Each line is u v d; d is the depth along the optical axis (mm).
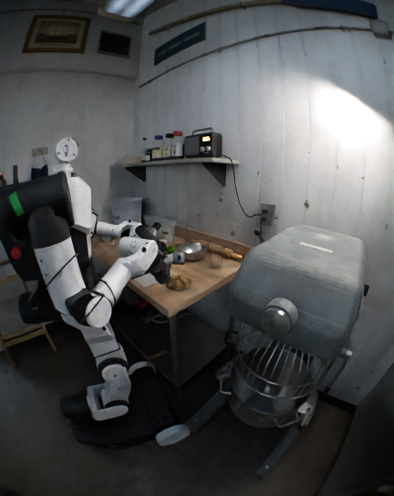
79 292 399
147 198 1873
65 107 1252
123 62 1393
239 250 1261
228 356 1512
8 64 669
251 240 1214
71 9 734
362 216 738
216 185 1294
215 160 978
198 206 1449
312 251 537
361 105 579
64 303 378
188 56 1123
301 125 823
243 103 995
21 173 1172
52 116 1202
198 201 1437
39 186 307
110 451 731
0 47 510
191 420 963
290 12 552
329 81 636
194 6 893
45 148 1247
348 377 879
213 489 554
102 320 439
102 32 1083
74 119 1353
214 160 973
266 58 794
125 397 851
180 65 1181
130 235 1020
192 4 893
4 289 1230
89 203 503
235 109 1042
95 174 1666
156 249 649
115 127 1655
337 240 623
